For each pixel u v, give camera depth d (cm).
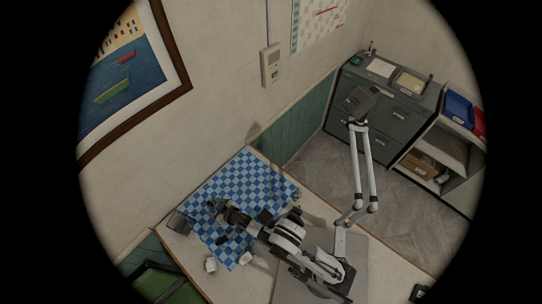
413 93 130.6
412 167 180.2
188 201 82.9
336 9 102.4
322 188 184.8
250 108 90.3
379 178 191.8
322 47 116.2
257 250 71.7
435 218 164.4
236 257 69.8
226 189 87.0
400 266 67.1
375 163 202.9
